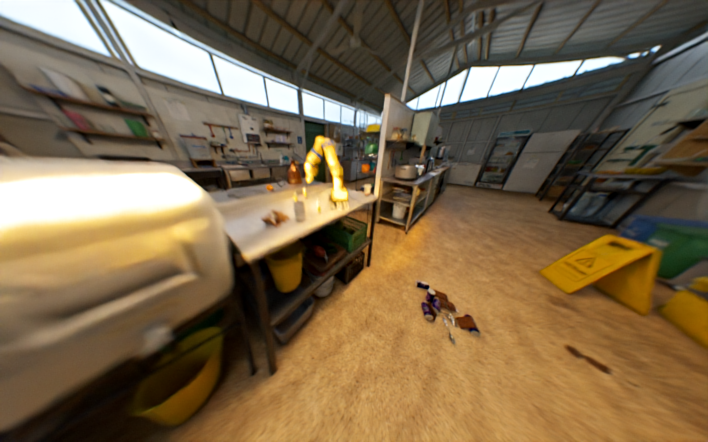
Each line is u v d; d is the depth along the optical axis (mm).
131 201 451
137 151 2589
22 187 484
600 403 1064
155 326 547
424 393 954
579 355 1239
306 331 1187
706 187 2477
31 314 404
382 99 6827
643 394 1142
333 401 907
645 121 3563
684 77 3628
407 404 916
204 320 1277
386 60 4621
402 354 1090
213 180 3322
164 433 879
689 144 2603
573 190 4222
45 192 452
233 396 936
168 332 594
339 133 5716
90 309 463
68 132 2289
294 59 3882
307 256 1349
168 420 843
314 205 1245
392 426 858
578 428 969
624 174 2928
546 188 4429
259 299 764
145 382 830
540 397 1025
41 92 2074
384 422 865
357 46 2898
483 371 1069
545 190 4433
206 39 2857
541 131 5282
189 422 890
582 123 4933
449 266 1889
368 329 1211
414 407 911
